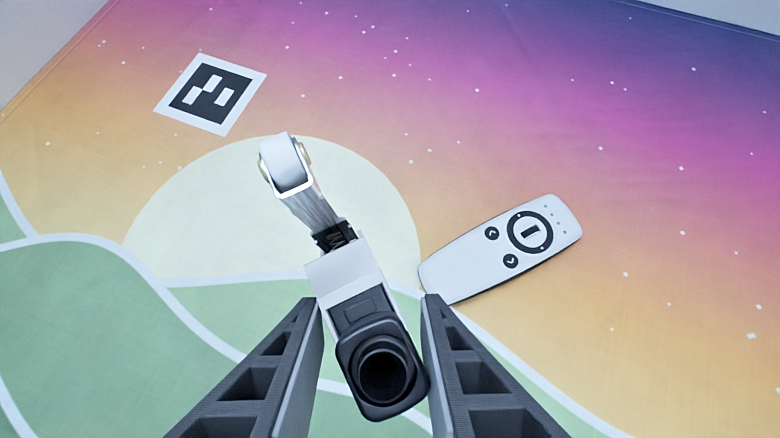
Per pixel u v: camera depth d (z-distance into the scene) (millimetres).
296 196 81
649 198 366
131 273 339
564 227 333
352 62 436
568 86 420
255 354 80
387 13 467
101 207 365
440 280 318
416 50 443
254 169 381
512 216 336
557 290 331
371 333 82
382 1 475
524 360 309
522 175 376
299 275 338
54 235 354
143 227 357
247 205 365
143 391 301
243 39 451
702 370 305
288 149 79
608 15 463
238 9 471
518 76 426
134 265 342
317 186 84
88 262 344
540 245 326
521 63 434
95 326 321
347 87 421
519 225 333
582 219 357
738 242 348
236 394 73
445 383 70
